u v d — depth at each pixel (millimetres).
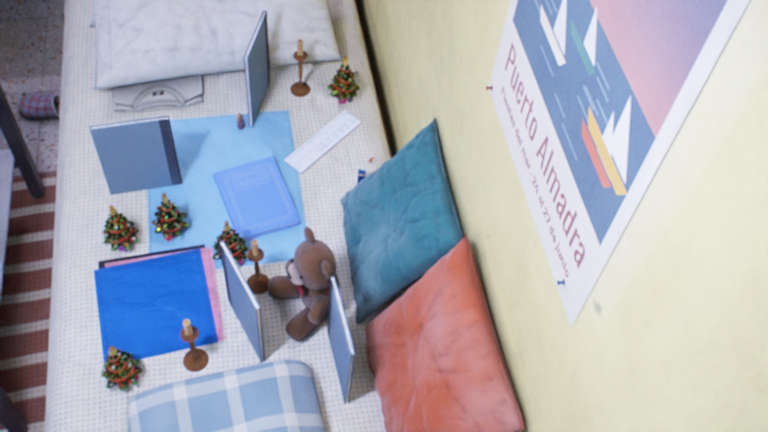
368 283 1933
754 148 770
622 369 1097
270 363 1809
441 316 1656
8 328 2549
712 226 852
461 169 1789
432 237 1803
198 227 2104
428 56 1980
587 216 1155
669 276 950
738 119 790
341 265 2074
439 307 1664
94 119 2275
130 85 2331
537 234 1365
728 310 839
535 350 1433
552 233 1292
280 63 2365
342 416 1854
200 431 1728
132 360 1815
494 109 1522
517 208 1451
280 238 2104
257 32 2144
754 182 775
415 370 1699
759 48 748
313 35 2355
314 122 2329
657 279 978
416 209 1862
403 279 1878
